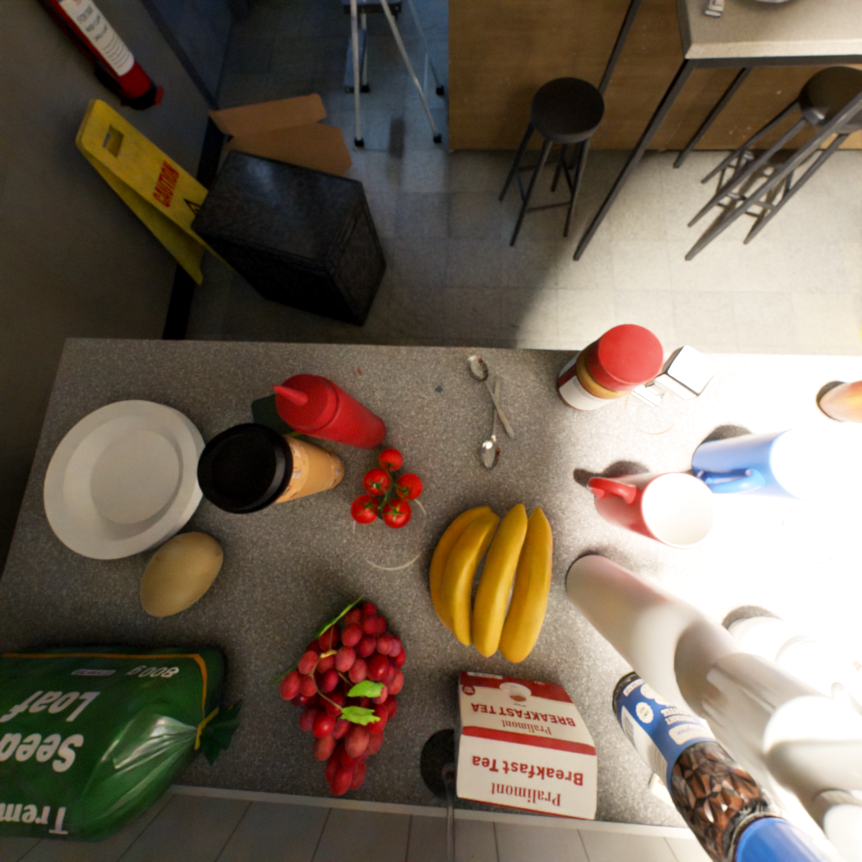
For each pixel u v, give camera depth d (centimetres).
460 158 153.8
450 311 139.5
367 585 35.9
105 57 97.7
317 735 26.8
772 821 19.4
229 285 145.8
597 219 118.5
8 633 36.4
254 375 40.9
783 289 135.7
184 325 141.6
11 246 86.1
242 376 41.0
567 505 36.7
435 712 33.4
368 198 151.6
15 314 87.4
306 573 36.3
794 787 12.4
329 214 101.1
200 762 33.3
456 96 129.7
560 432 38.2
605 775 31.9
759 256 138.9
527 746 25.9
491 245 144.6
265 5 176.9
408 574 35.9
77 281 101.4
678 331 134.1
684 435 37.6
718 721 15.7
